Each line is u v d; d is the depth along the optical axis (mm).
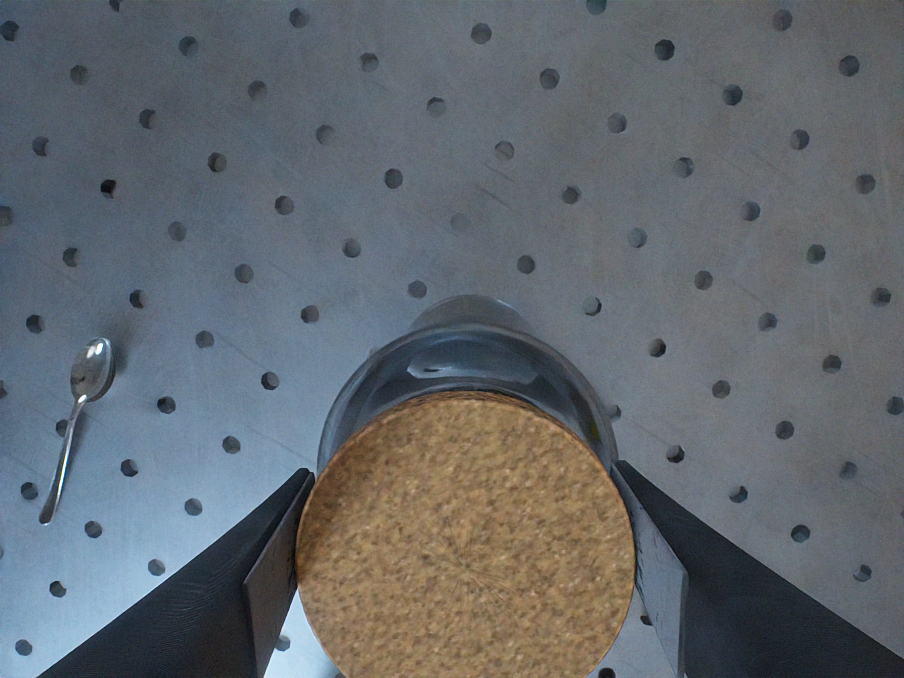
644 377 433
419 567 148
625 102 413
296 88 417
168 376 441
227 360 439
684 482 441
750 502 442
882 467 436
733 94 422
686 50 408
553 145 417
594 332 431
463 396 146
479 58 412
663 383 434
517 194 421
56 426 448
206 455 447
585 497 145
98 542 457
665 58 421
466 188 422
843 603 448
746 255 422
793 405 433
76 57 418
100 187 428
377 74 415
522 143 418
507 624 149
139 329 438
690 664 117
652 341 442
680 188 418
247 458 447
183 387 442
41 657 468
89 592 461
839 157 414
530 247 425
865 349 428
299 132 420
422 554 147
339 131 420
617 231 423
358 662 151
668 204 420
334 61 415
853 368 429
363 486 146
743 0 404
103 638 100
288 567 145
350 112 418
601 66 411
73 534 456
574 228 423
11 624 466
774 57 408
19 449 450
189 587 114
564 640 149
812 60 407
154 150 424
